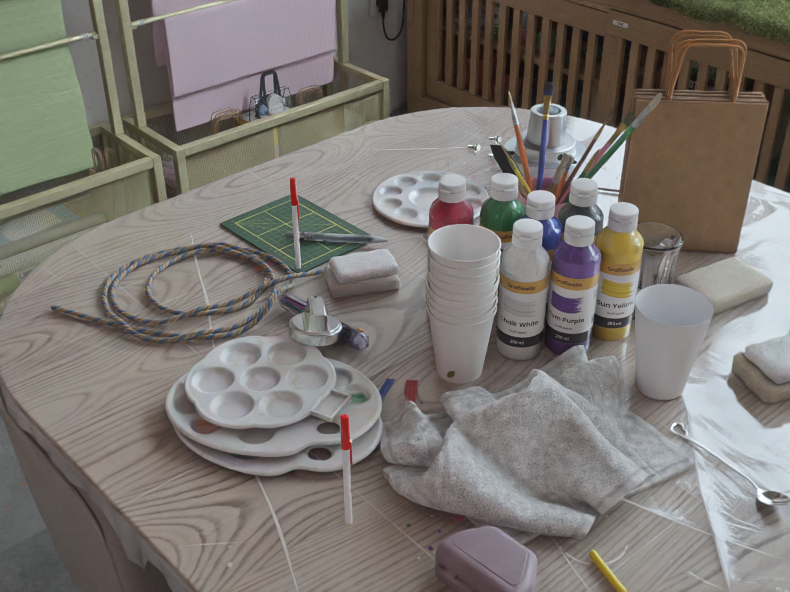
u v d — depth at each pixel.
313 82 3.142
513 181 1.161
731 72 1.226
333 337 1.127
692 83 2.984
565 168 1.197
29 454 1.105
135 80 2.696
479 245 1.074
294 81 3.089
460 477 0.922
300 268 1.302
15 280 2.497
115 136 2.729
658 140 1.259
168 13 2.692
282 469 0.984
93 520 1.026
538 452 0.967
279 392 1.057
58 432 1.044
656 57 2.686
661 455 1.006
